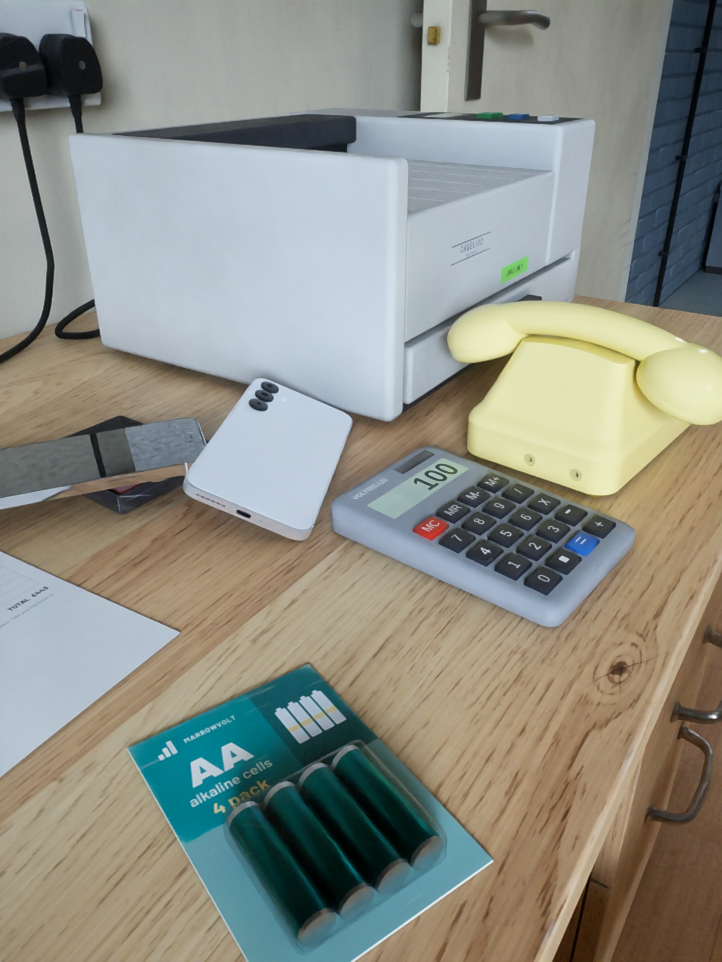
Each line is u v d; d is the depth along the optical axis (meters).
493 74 1.157
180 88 0.882
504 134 0.719
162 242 0.617
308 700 0.334
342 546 0.440
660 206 3.006
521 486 0.463
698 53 2.879
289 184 0.529
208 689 0.342
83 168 0.632
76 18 0.705
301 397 0.571
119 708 0.332
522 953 0.242
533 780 0.299
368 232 0.511
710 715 0.701
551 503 0.448
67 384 0.653
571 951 0.712
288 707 0.331
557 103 1.383
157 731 0.321
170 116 0.880
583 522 0.437
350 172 0.500
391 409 0.563
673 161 2.990
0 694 0.337
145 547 0.440
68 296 0.830
